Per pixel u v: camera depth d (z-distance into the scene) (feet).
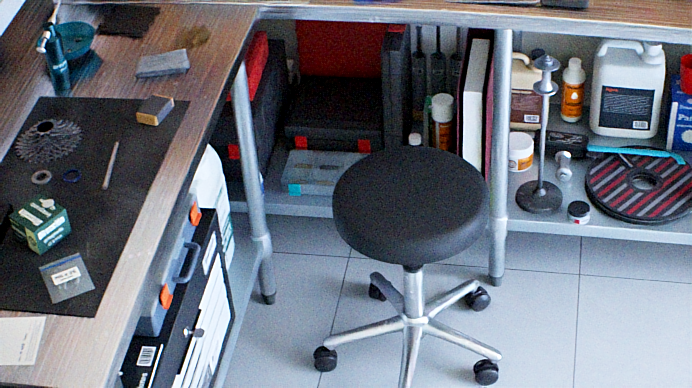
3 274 6.585
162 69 7.851
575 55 10.725
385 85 9.754
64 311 6.381
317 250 10.803
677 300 10.346
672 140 10.430
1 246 6.745
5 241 6.773
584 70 10.834
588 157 10.432
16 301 6.437
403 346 9.492
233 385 9.740
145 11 8.418
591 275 10.563
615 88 10.207
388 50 9.505
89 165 7.228
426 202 8.587
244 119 8.856
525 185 10.087
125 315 6.369
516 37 10.369
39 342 6.239
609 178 10.131
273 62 10.241
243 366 9.878
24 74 7.958
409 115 10.410
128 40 8.193
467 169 8.838
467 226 8.443
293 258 10.737
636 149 10.293
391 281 10.528
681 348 9.970
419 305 9.455
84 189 7.073
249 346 10.028
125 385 7.257
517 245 10.824
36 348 6.209
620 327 10.137
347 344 10.034
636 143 10.567
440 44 10.812
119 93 7.754
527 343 10.025
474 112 9.540
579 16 8.304
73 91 7.791
